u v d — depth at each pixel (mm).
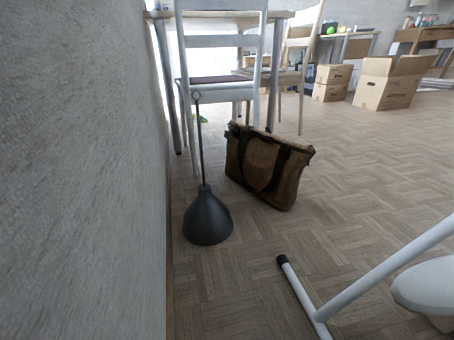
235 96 987
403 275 489
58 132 157
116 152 290
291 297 563
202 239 711
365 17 3214
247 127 897
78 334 147
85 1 261
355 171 1115
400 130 1620
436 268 500
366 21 3247
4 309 97
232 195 963
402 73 1933
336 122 1834
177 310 543
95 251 186
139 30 802
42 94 145
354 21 3204
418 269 498
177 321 521
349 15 3144
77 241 160
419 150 1310
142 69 713
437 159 1204
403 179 1037
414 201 891
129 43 529
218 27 1437
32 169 125
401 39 3366
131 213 320
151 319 347
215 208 718
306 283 595
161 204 696
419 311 433
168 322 467
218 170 1163
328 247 699
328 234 747
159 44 1021
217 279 613
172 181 1078
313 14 1265
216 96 966
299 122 1527
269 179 842
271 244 717
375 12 3214
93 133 220
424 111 2037
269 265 648
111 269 215
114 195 256
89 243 178
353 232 752
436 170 1102
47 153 140
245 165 934
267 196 878
